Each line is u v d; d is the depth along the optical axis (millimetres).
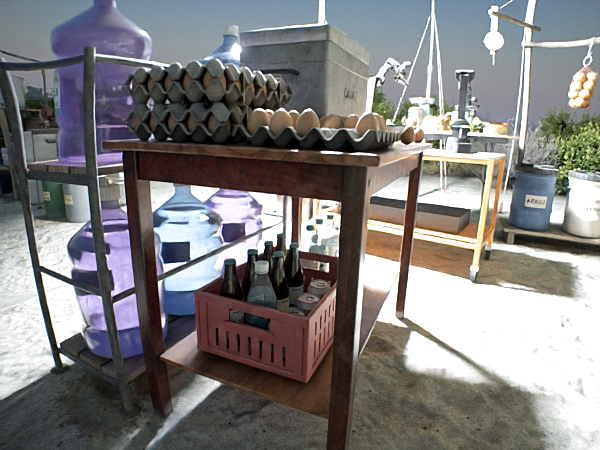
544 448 820
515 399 998
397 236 2690
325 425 924
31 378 989
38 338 1186
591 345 1261
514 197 2602
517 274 2007
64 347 1015
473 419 932
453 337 1359
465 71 1837
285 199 1633
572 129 8081
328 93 992
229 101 691
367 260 2156
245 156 593
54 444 789
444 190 4781
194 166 689
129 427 854
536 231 2503
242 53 1065
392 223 2176
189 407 960
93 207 758
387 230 2117
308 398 749
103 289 807
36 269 937
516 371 1137
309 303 873
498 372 1139
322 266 1352
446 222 1987
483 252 2344
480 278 1941
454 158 1827
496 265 2146
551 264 2175
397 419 947
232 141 711
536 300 1673
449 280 1902
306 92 1008
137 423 872
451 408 983
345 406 664
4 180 3860
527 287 1827
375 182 669
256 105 776
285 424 922
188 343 926
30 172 882
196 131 669
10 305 1398
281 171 619
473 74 1825
